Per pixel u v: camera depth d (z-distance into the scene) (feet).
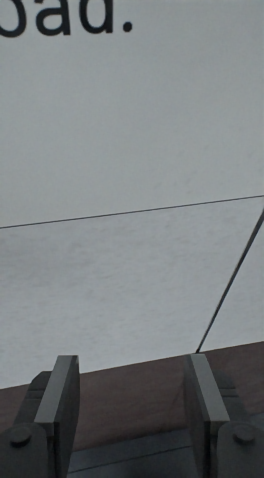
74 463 1.560
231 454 0.291
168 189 0.439
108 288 0.609
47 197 0.412
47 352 0.757
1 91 0.311
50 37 0.286
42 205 0.420
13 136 0.345
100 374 0.918
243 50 0.324
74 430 0.417
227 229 0.542
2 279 0.532
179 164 0.411
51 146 0.361
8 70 0.299
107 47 0.300
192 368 0.410
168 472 1.555
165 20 0.292
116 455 1.582
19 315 0.621
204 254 0.583
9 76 0.303
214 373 0.425
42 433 0.314
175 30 0.300
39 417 0.338
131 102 0.341
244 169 0.438
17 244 0.479
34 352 0.745
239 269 0.641
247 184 0.459
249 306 0.770
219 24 0.303
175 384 1.107
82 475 1.538
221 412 0.342
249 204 0.506
